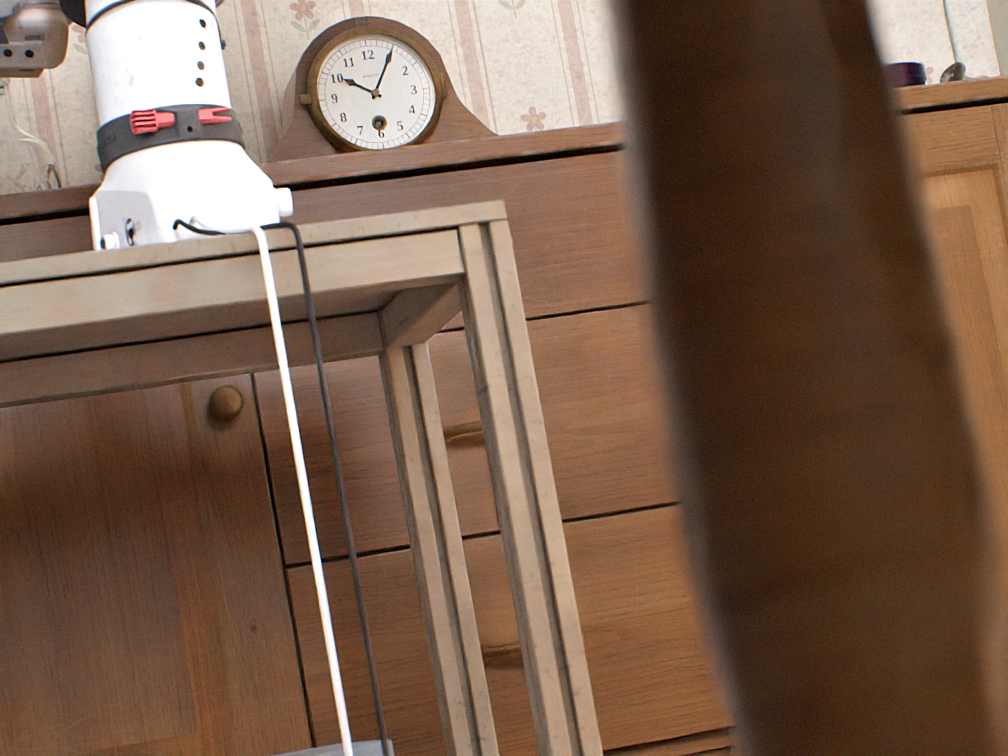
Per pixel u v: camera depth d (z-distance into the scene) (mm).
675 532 2609
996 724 308
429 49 2902
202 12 2085
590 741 1909
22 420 2462
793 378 303
